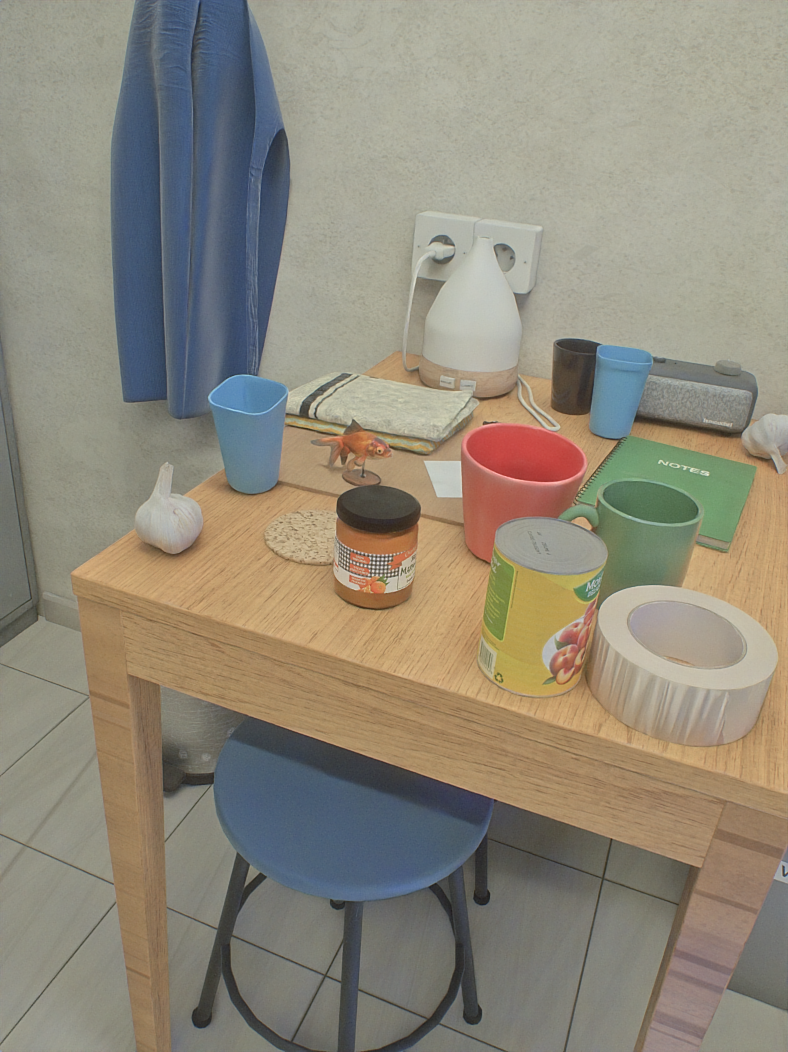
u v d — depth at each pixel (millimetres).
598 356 983
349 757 928
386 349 1295
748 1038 1137
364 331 1296
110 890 1271
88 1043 1070
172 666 688
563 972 1207
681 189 1055
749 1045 1128
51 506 1710
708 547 800
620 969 1217
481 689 591
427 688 595
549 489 678
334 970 1185
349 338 1310
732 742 561
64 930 1206
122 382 1370
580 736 564
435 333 1091
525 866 1367
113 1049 1066
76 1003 1114
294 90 1181
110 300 1445
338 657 614
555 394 1086
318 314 1312
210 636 653
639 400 1000
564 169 1096
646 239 1095
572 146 1081
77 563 1752
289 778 894
